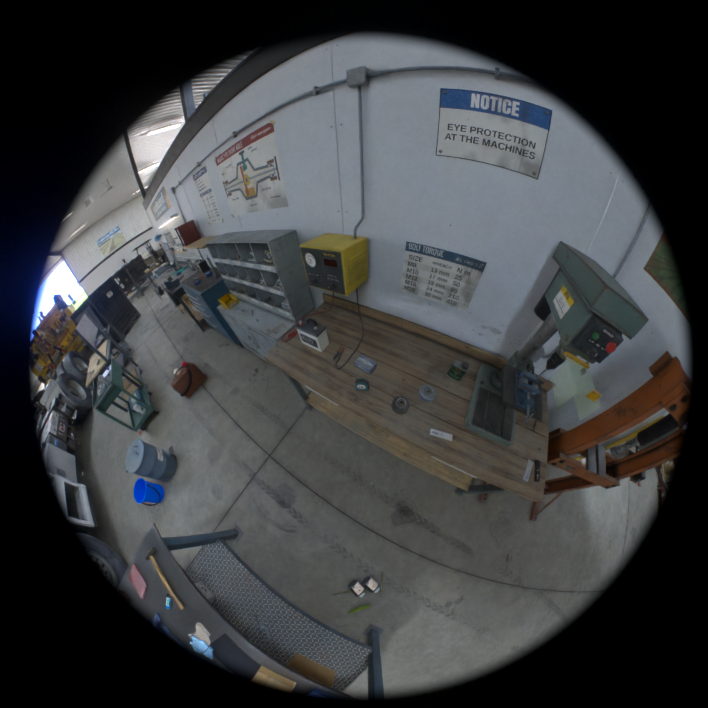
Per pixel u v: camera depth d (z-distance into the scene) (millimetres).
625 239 225
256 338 1653
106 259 5507
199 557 735
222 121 525
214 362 2274
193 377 1915
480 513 1172
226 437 1638
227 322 1894
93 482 919
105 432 1451
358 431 1475
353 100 380
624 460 463
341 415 1565
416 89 273
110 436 1434
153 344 2650
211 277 1830
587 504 922
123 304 2890
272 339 1407
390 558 1035
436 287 936
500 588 724
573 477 867
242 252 1177
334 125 504
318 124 514
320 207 906
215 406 1856
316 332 1012
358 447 1598
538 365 870
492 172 423
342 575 959
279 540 1108
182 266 2811
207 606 300
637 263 227
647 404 241
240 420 1759
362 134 507
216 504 1229
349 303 1318
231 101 392
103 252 5049
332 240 865
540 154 264
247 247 1192
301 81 311
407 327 1192
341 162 654
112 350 2718
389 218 790
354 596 848
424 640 542
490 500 1224
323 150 627
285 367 1060
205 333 2691
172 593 269
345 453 1567
